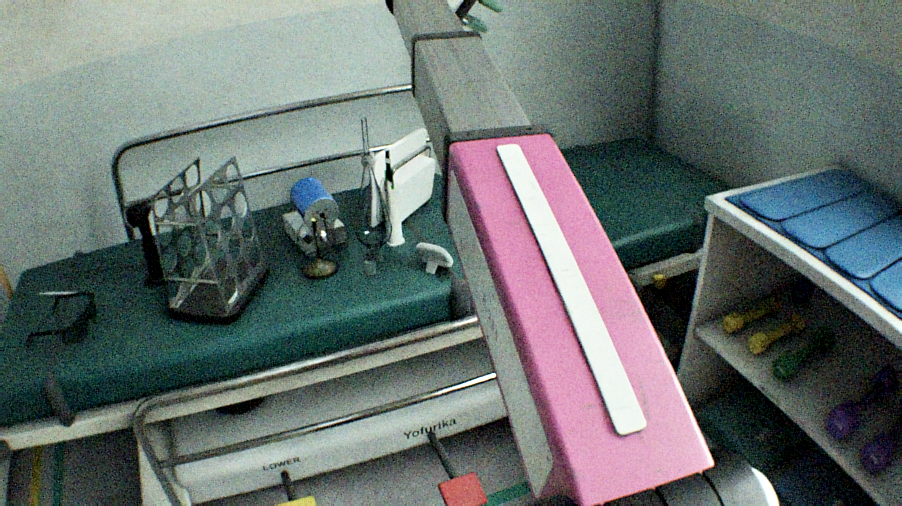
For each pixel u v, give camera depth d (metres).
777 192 1.192
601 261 0.478
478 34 0.745
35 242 1.500
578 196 0.529
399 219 1.372
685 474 0.354
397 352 1.246
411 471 1.605
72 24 1.291
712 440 1.450
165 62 1.457
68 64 1.336
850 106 1.298
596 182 1.650
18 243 1.475
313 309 1.189
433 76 0.673
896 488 0.841
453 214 0.596
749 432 1.385
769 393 1.164
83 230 1.556
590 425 0.381
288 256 1.370
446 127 0.620
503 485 1.547
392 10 0.942
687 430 0.376
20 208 1.438
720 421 1.438
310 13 1.554
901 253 0.953
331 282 1.270
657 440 0.372
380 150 1.709
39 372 1.013
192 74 1.503
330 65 1.645
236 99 1.585
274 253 1.385
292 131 1.690
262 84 1.595
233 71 1.546
